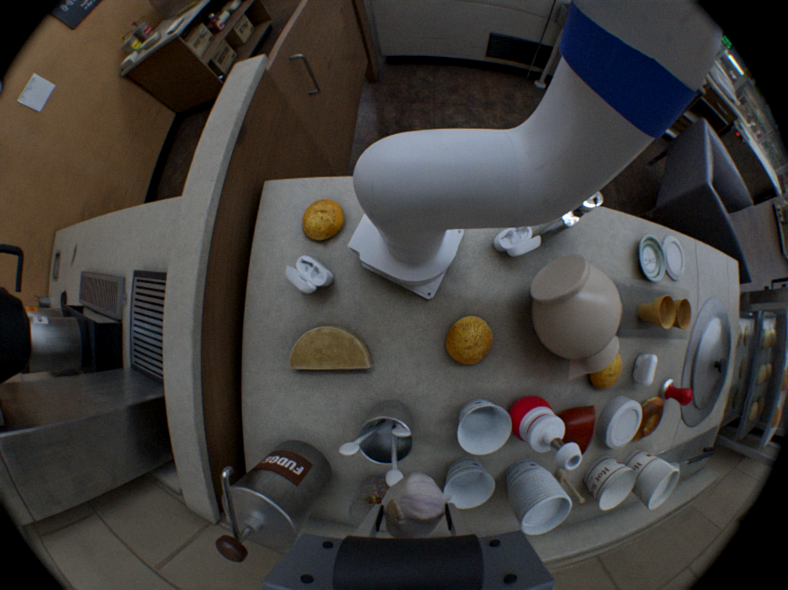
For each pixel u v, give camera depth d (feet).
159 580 0.436
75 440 0.636
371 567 0.241
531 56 3.512
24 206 1.571
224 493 0.708
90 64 1.739
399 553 0.263
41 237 2.234
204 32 3.492
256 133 1.527
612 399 1.196
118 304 1.839
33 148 1.326
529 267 1.346
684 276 1.119
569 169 0.395
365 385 1.441
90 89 2.192
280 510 0.866
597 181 0.361
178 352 1.188
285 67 1.688
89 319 1.546
